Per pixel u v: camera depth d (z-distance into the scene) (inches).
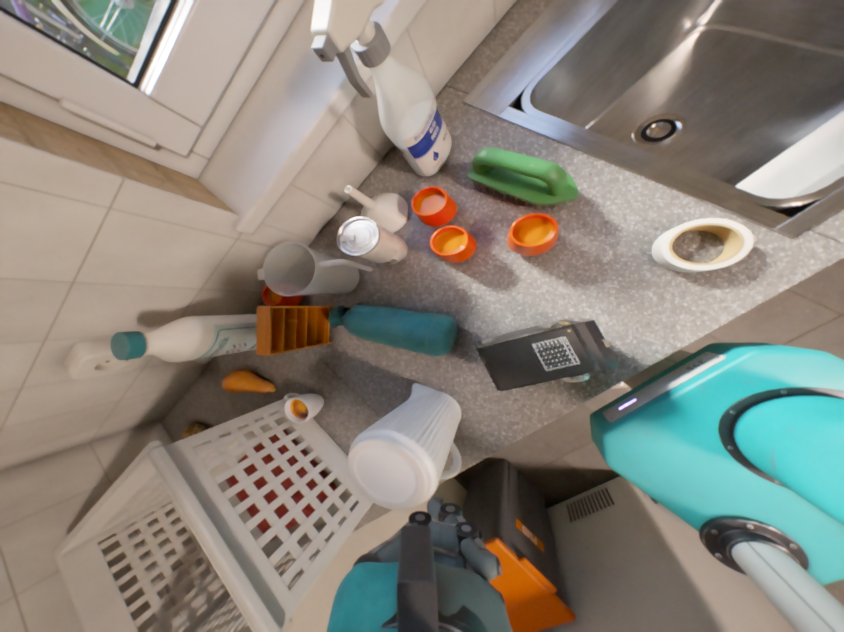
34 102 11.42
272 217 17.68
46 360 16.12
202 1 11.48
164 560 21.34
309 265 22.14
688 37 21.22
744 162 20.11
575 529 38.84
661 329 13.37
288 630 23.00
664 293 13.31
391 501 11.07
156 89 12.76
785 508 11.93
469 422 17.18
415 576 3.74
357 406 20.50
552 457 47.20
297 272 22.66
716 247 12.55
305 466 18.23
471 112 16.84
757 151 19.84
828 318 34.56
